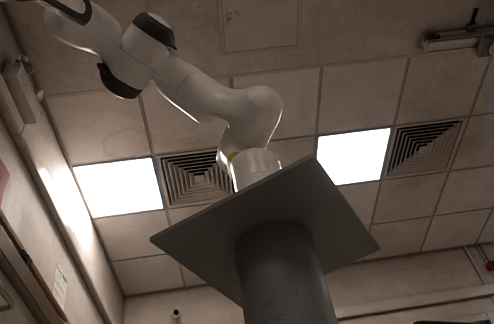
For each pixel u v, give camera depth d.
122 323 4.495
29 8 2.620
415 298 4.529
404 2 2.933
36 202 2.722
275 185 0.824
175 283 4.665
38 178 2.716
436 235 4.764
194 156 3.549
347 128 3.588
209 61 3.015
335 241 0.965
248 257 0.863
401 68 3.278
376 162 3.889
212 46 2.946
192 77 1.180
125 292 4.645
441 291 4.575
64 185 3.276
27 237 2.531
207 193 3.845
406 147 3.890
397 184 4.129
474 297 4.551
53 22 1.003
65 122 3.174
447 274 4.756
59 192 3.150
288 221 0.895
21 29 2.694
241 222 0.879
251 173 1.017
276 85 3.221
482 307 4.495
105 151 3.395
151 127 3.311
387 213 4.395
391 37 3.092
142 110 3.205
